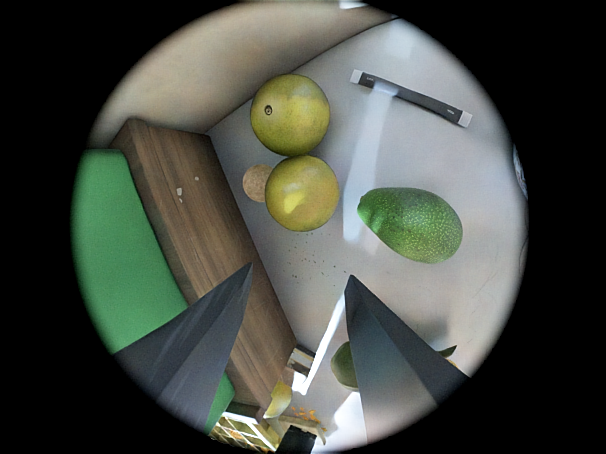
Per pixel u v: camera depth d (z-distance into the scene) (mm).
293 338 269
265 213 243
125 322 123
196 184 204
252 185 195
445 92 151
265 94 138
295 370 238
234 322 63
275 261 255
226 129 234
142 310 137
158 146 174
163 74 132
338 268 227
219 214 221
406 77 159
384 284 213
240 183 245
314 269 238
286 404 256
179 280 172
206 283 179
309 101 139
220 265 201
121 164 152
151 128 171
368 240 208
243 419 177
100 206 129
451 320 195
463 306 188
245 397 188
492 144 147
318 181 149
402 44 152
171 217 167
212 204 216
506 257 162
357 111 181
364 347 61
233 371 181
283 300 267
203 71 149
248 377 183
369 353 58
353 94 178
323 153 202
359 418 278
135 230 151
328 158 201
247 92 205
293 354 257
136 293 137
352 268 221
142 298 140
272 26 130
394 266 204
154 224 166
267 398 192
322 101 148
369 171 191
